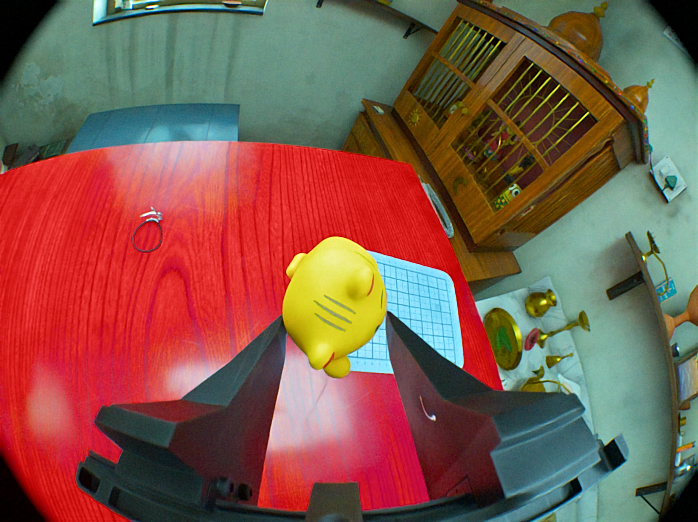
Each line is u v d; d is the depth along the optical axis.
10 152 0.352
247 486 0.056
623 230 0.530
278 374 0.098
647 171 0.408
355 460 0.301
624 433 0.436
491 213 0.681
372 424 0.337
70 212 0.264
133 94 0.742
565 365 0.712
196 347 0.293
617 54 0.339
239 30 0.715
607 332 0.589
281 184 0.478
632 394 0.454
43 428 0.116
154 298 0.293
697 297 0.228
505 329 0.695
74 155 0.297
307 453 0.284
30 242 0.200
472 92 0.658
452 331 0.475
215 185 0.416
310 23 0.783
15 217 0.184
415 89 0.895
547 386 0.678
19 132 0.380
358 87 1.173
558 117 0.649
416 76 0.870
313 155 0.555
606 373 0.571
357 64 1.040
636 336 0.481
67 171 0.279
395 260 0.499
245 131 1.234
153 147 0.393
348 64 1.031
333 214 0.494
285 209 0.454
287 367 0.332
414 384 0.081
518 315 0.766
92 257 0.265
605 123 0.331
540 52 0.412
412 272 0.503
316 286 0.090
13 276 0.162
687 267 0.307
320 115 1.290
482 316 0.685
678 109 0.211
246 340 0.327
